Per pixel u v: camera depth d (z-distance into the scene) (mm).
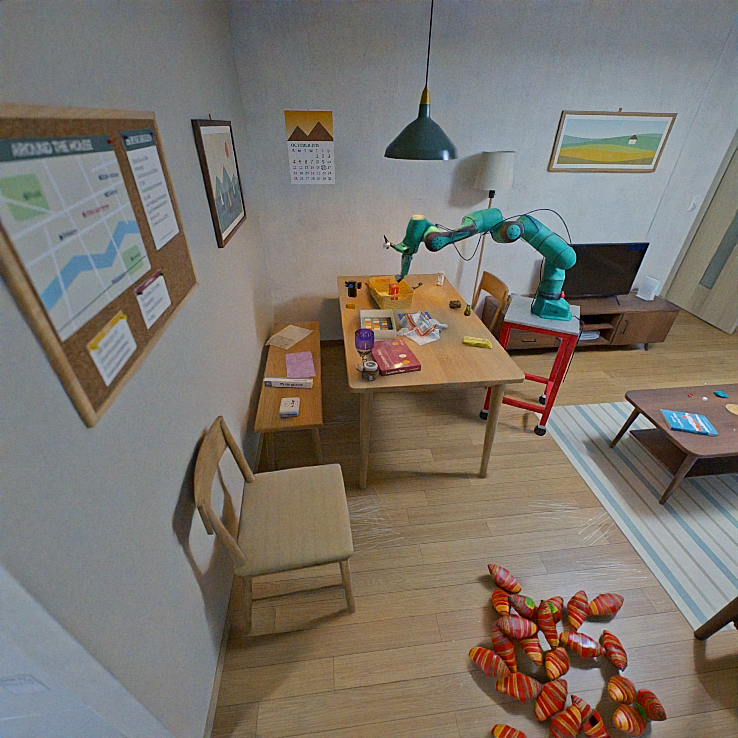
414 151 1601
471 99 2413
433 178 2648
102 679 738
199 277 1358
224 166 1721
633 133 2620
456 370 1715
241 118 2244
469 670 1360
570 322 2061
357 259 2907
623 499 1983
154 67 1078
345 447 2281
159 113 1095
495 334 3049
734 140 3511
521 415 2552
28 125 587
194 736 1097
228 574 1504
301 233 2751
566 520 1880
